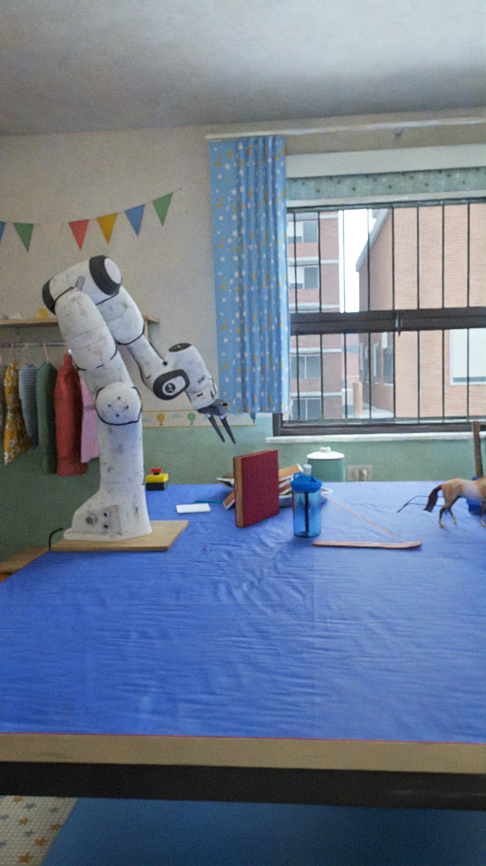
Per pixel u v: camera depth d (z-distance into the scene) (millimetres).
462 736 775
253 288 3042
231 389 3135
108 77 2647
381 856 1453
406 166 3032
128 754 799
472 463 3209
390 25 2320
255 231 3044
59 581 1415
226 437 3294
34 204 3265
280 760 782
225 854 1472
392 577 1373
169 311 3260
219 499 2297
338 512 2025
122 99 2856
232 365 3126
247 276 3058
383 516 1951
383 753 769
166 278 3246
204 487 2555
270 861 1447
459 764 762
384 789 783
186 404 3295
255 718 827
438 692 881
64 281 1742
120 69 2582
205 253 3220
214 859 1458
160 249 3236
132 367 3300
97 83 2697
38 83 2685
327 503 2169
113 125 3142
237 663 986
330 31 2346
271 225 3016
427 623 1119
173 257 3234
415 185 3064
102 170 3224
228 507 2121
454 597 1243
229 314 3104
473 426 2999
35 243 3282
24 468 3391
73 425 3052
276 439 3239
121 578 1422
